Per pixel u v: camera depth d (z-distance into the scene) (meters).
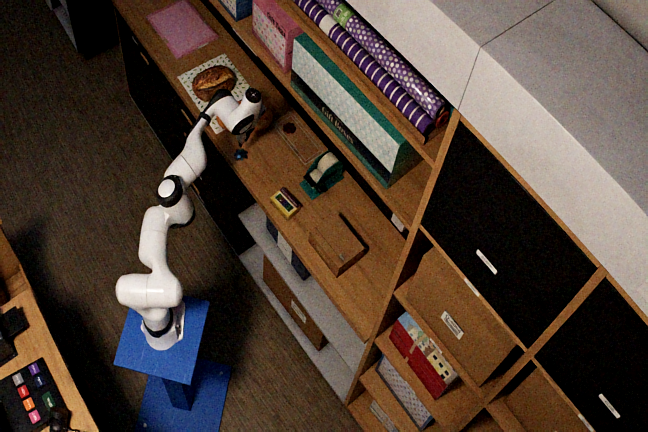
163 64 2.962
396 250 2.551
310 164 2.738
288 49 2.205
